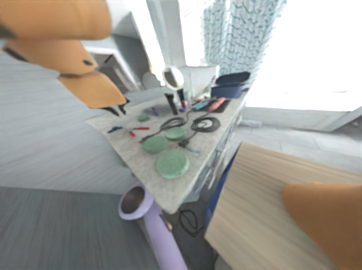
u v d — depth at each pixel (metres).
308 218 0.146
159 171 0.162
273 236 0.151
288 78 1.344
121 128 0.409
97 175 0.495
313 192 0.155
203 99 0.704
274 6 0.702
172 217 0.597
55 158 0.349
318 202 0.140
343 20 0.872
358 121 1.081
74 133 0.366
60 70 0.154
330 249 0.125
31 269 0.198
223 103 0.523
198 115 0.422
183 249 0.477
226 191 0.218
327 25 0.928
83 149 0.407
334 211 0.121
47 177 0.351
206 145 0.231
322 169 0.229
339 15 0.866
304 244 0.140
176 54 0.578
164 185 0.157
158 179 0.168
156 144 0.236
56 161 0.354
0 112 0.241
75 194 0.425
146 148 0.227
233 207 0.191
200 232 0.521
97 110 0.398
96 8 0.092
